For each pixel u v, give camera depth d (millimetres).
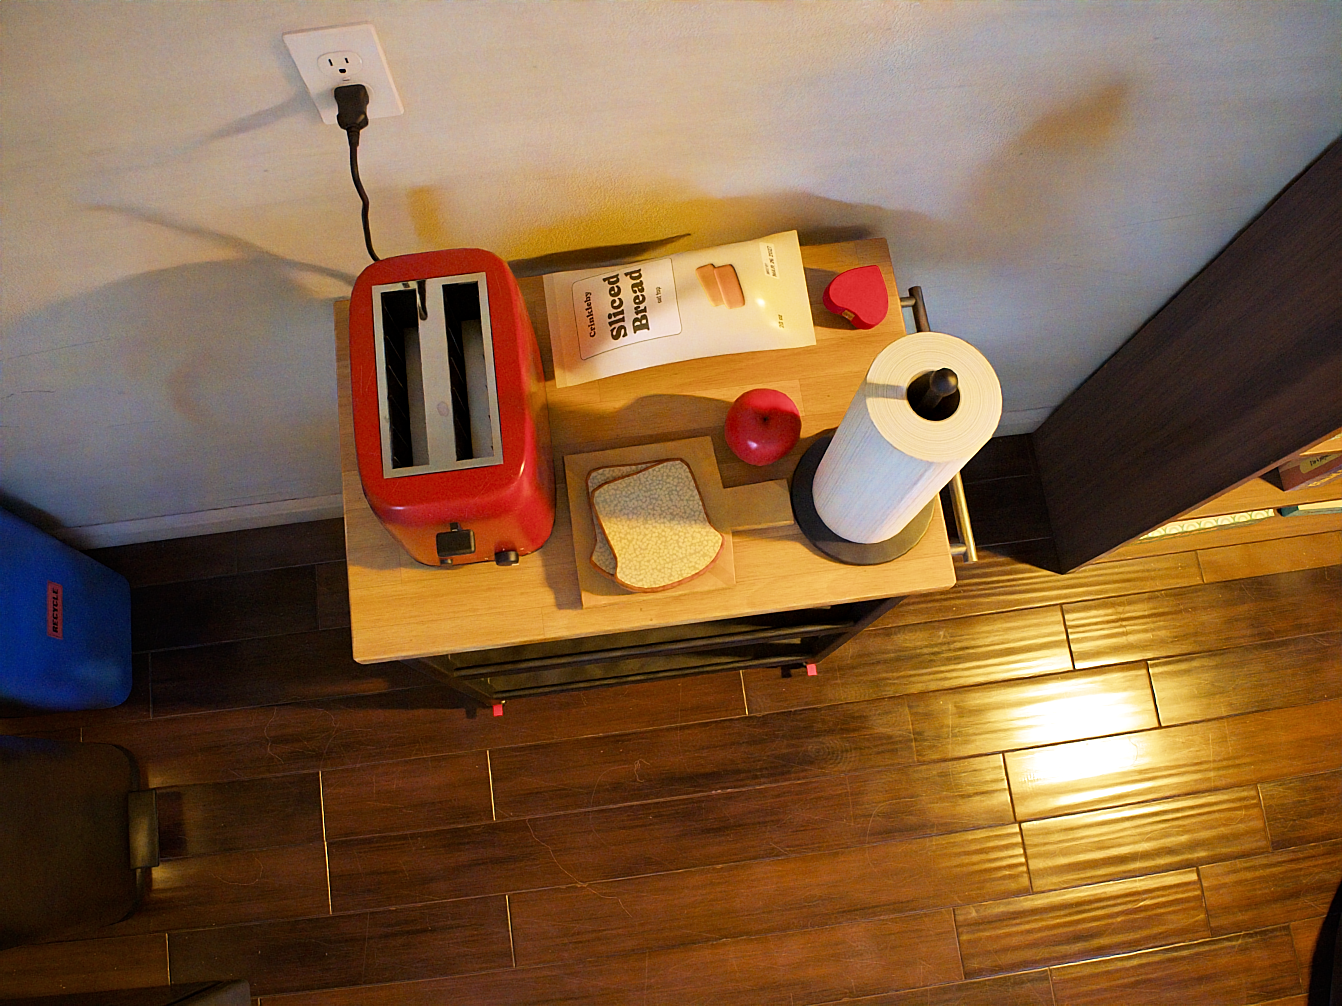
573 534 1072
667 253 1195
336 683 1921
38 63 757
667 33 835
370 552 1082
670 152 1000
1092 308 1508
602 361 1076
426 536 952
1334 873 1852
